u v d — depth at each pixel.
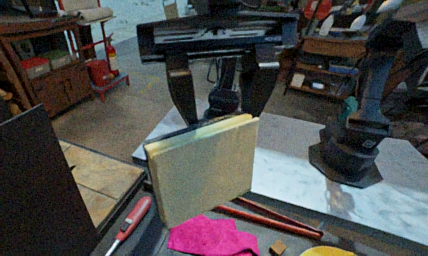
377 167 0.700
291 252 0.486
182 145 0.181
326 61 3.775
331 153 0.677
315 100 2.813
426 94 0.386
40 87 1.908
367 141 0.632
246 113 0.237
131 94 2.736
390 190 0.642
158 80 3.084
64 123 2.211
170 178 0.191
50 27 1.838
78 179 0.563
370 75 0.669
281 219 0.546
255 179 0.653
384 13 3.290
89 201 0.515
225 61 0.618
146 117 2.357
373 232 0.559
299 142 0.799
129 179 0.569
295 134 0.836
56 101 2.103
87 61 2.476
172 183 0.195
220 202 0.239
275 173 0.675
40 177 0.293
